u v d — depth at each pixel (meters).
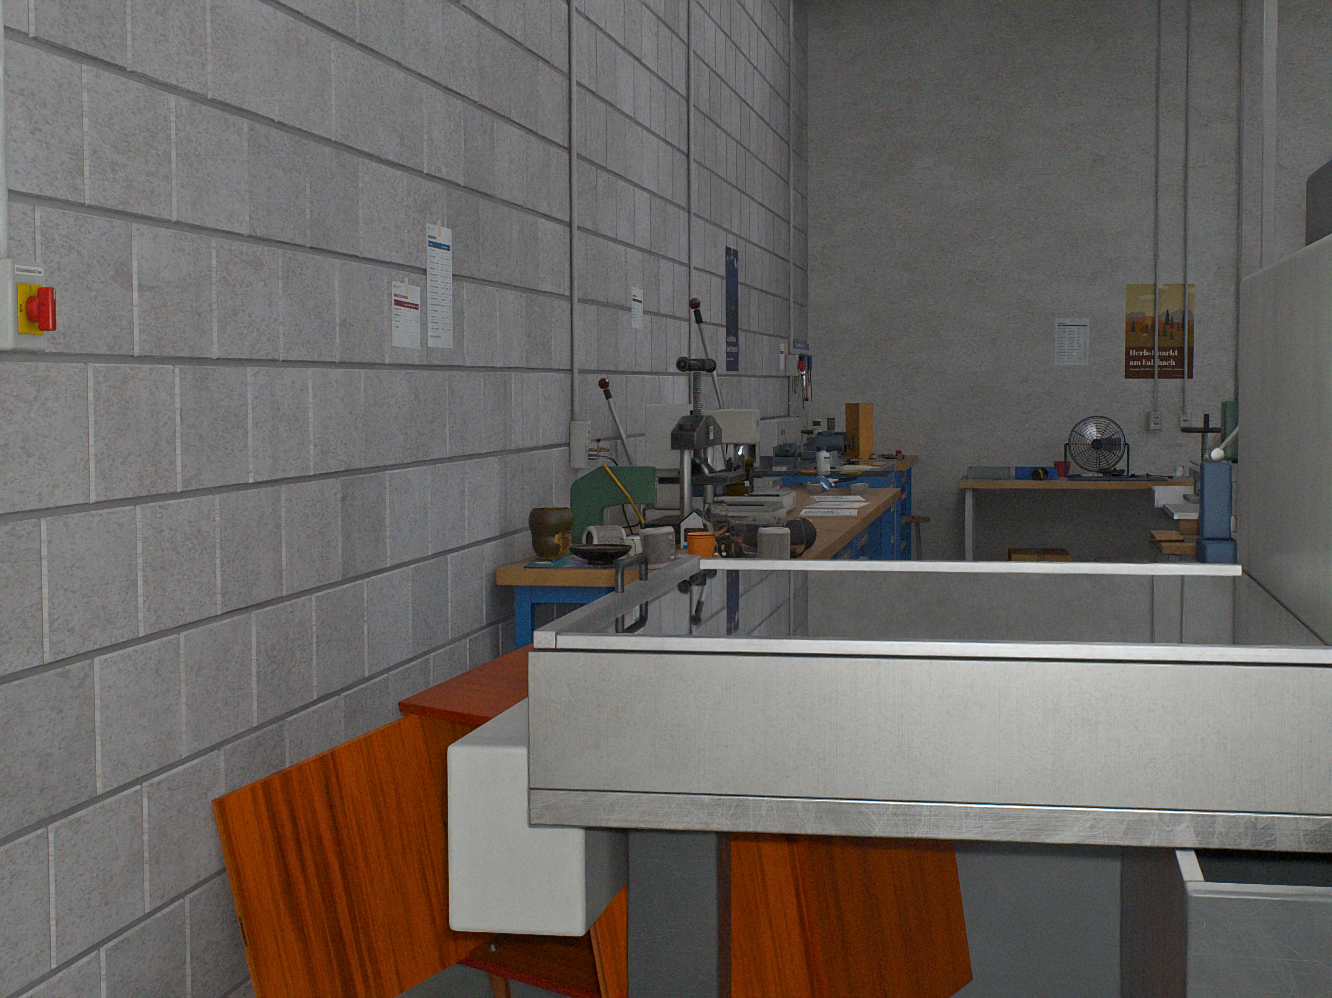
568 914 2.446
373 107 4.413
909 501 12.804
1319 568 2.225
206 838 3.540
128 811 3.235
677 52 8.168
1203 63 12.437
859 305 12.906
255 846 3.607
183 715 3.450
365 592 4.386
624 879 2.681
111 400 3.166
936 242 12.795
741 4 9.954
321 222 4.093
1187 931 1.883
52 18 2.969
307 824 3.684
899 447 12.913
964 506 12.859
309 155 4.023
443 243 4.937
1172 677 2.035
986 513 12.837
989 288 12.752
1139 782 2.047
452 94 5.034
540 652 2.154
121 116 3.196
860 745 2.097
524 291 5.758
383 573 4.519
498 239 5.451
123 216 3.219
